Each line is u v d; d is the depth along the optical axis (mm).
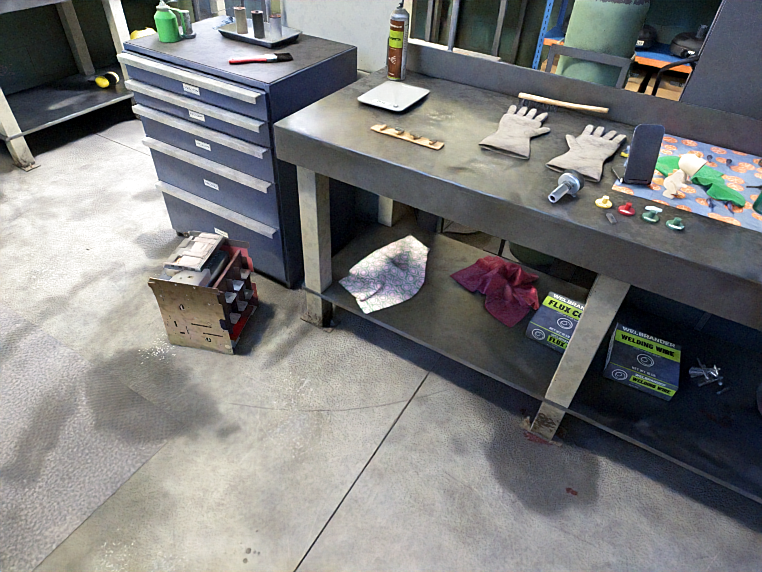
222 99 1738
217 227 2209
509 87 1730
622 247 1136
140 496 1496
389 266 2024
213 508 1479
